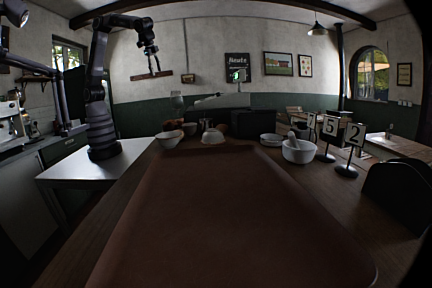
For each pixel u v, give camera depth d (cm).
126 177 37.8
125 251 16.6
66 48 187.9
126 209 23.1
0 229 52.7
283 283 10.5
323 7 139.9
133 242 18.2
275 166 33.6
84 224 21.2
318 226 16.2
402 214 9.6
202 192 29.3
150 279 13.0
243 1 185.6
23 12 19.5
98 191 182.5
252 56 261.7
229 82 277.9
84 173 56.3
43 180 51.3
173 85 287.2
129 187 33.2
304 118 189.0
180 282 12.7
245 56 261.1
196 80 282.4
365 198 17.7
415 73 81.5
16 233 60.2
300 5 150.4
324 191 23.4
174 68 277.3
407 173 10.0
